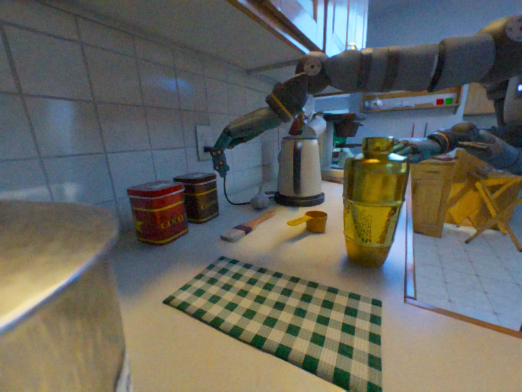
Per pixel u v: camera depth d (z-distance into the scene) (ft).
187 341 0.842
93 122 1.594
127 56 1.731
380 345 0.792
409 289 1.083
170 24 1.708
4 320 0.179
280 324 0.891
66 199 1.515
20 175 1.319
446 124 8.193
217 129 2.637
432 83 1.065
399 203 1.111
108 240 0.317
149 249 1.548
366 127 9.580
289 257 1.397
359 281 1.153
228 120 2.779
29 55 1.294
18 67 1.264
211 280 1.176
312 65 1.131
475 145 1.705
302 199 2.357
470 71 0.999
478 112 7.964
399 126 8.957
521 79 1.644
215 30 1.825
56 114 1.422
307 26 2.031
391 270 1.237
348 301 1.004
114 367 0.354
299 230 1.786
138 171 1.906
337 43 2.893
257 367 0.740
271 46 2.187
